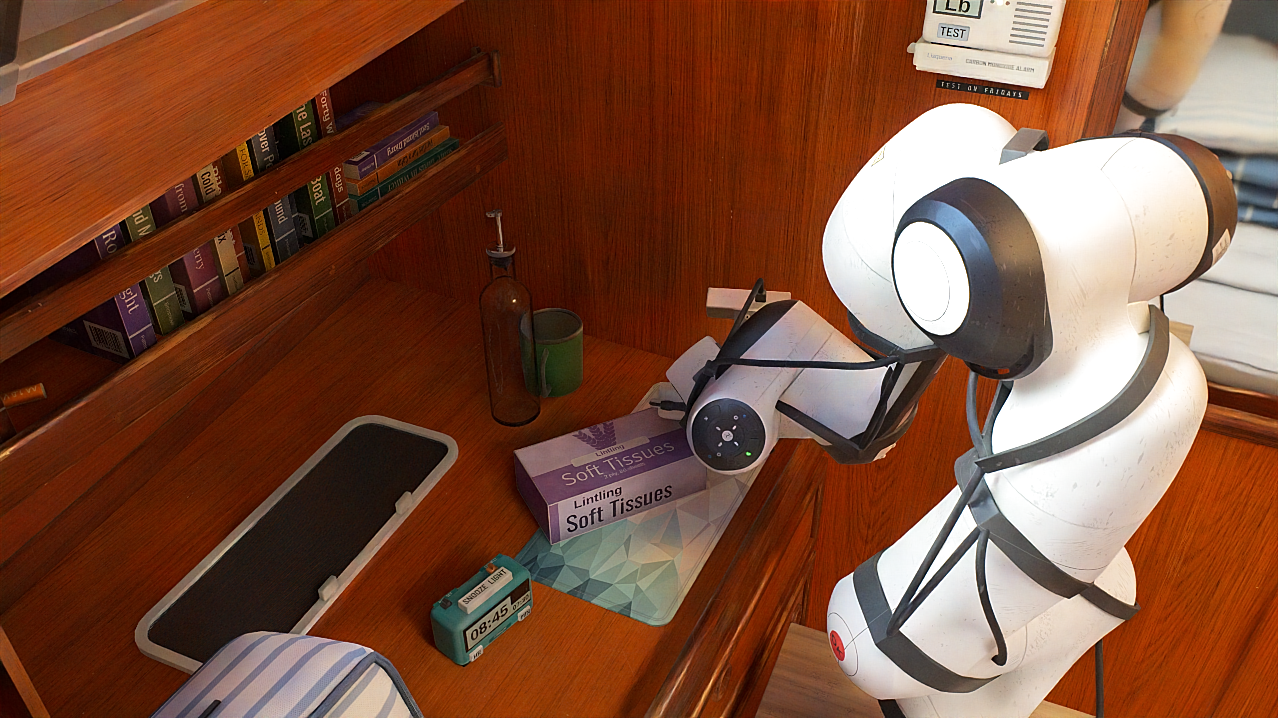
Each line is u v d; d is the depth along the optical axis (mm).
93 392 883
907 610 719
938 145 672
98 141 521
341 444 1290
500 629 1033
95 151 525
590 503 1141
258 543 1156
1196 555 1240
